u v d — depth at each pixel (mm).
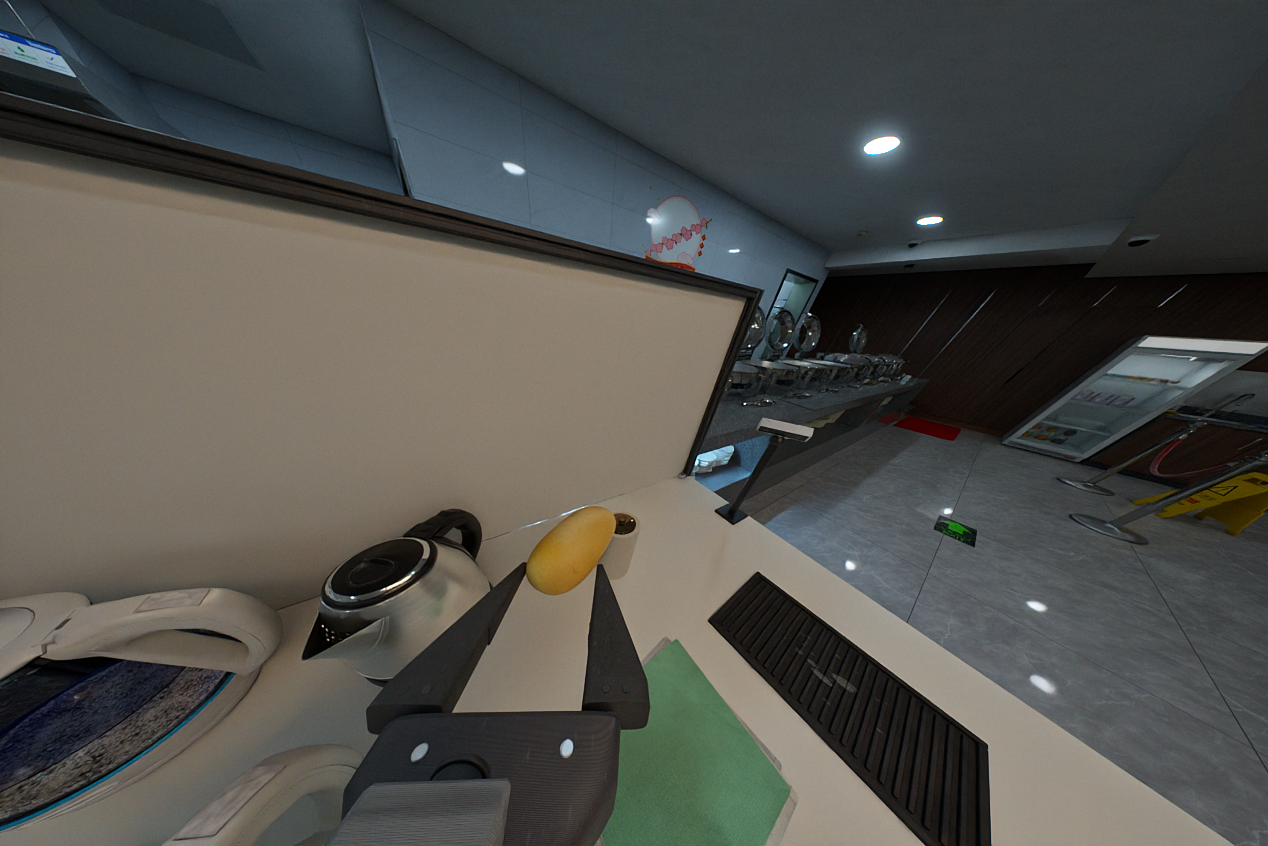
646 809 247
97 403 199
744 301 503
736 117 1434
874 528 1680
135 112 1289
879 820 255
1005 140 1410
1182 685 998
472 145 1356
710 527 607
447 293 268
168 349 201
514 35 1117
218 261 191
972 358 3840
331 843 55
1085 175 1612
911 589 1283
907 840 246
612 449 558
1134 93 1104
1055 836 256
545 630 381
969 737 314
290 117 1810
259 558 322
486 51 1200
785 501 1863
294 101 1649
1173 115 1182
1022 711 344
